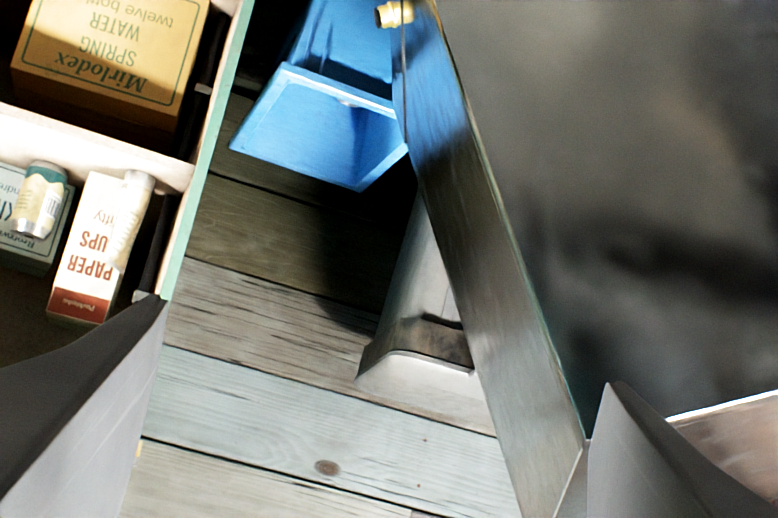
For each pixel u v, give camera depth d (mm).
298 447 2356
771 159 1159
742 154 1163
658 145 1170
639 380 1069
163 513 2249
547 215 1142
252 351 2372
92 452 129
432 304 2036
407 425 2435
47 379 124
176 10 2003
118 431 141
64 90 1957
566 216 1140
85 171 1935
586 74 1208
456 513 2424
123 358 136
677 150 1167
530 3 1247
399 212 2540
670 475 136
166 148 2102
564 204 1146
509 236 1156
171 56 1980
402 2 1472
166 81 1967
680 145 1169
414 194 2560
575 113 1189
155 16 1992
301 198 2480
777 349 1077
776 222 1131
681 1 1242
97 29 1964
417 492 2409
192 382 2322
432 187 1608
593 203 1145
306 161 2299
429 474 2425
